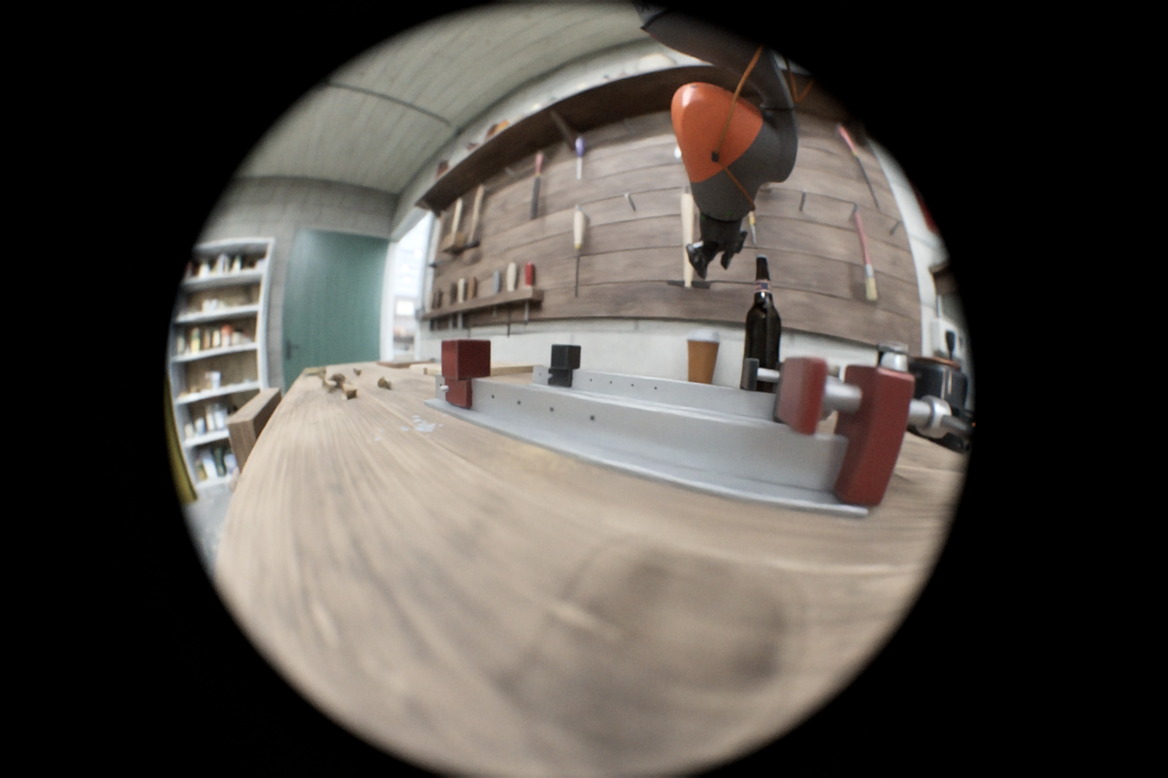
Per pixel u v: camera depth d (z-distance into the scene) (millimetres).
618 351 649
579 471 122
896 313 193
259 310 711
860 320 270
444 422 186
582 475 118
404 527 66
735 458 101
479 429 176
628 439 133
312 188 805
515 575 56
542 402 163
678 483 104
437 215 986
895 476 63
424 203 902
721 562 56
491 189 804
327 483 75
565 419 154
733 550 61
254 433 121
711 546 65
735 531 70
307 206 859
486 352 214
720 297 464
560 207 646
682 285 466
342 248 1260
